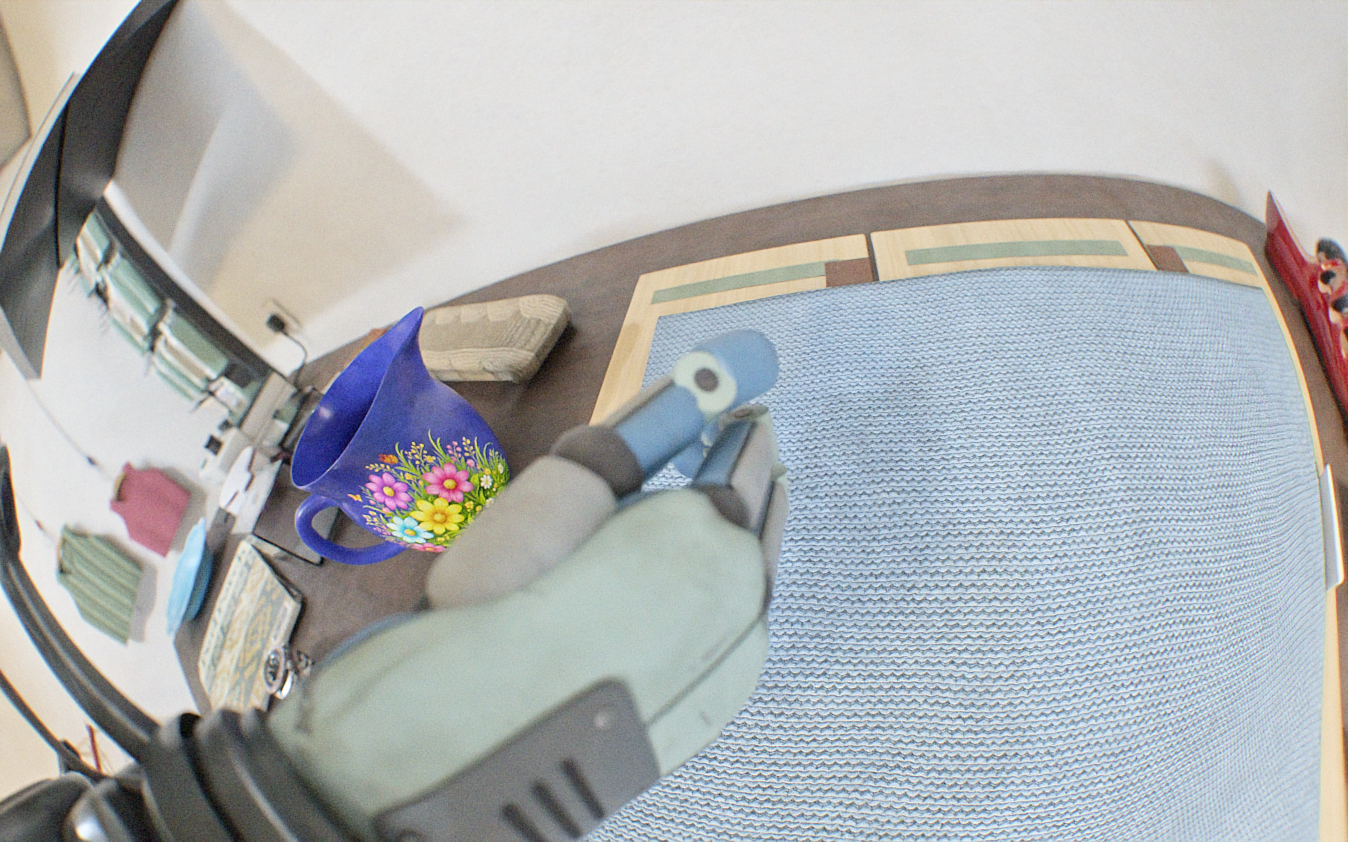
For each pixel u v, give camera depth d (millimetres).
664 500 75
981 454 173
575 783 52
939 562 159
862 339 232
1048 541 141
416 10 263
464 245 523
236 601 396
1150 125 171
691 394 91
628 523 71
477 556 63
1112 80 165
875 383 215
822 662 160
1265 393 84
